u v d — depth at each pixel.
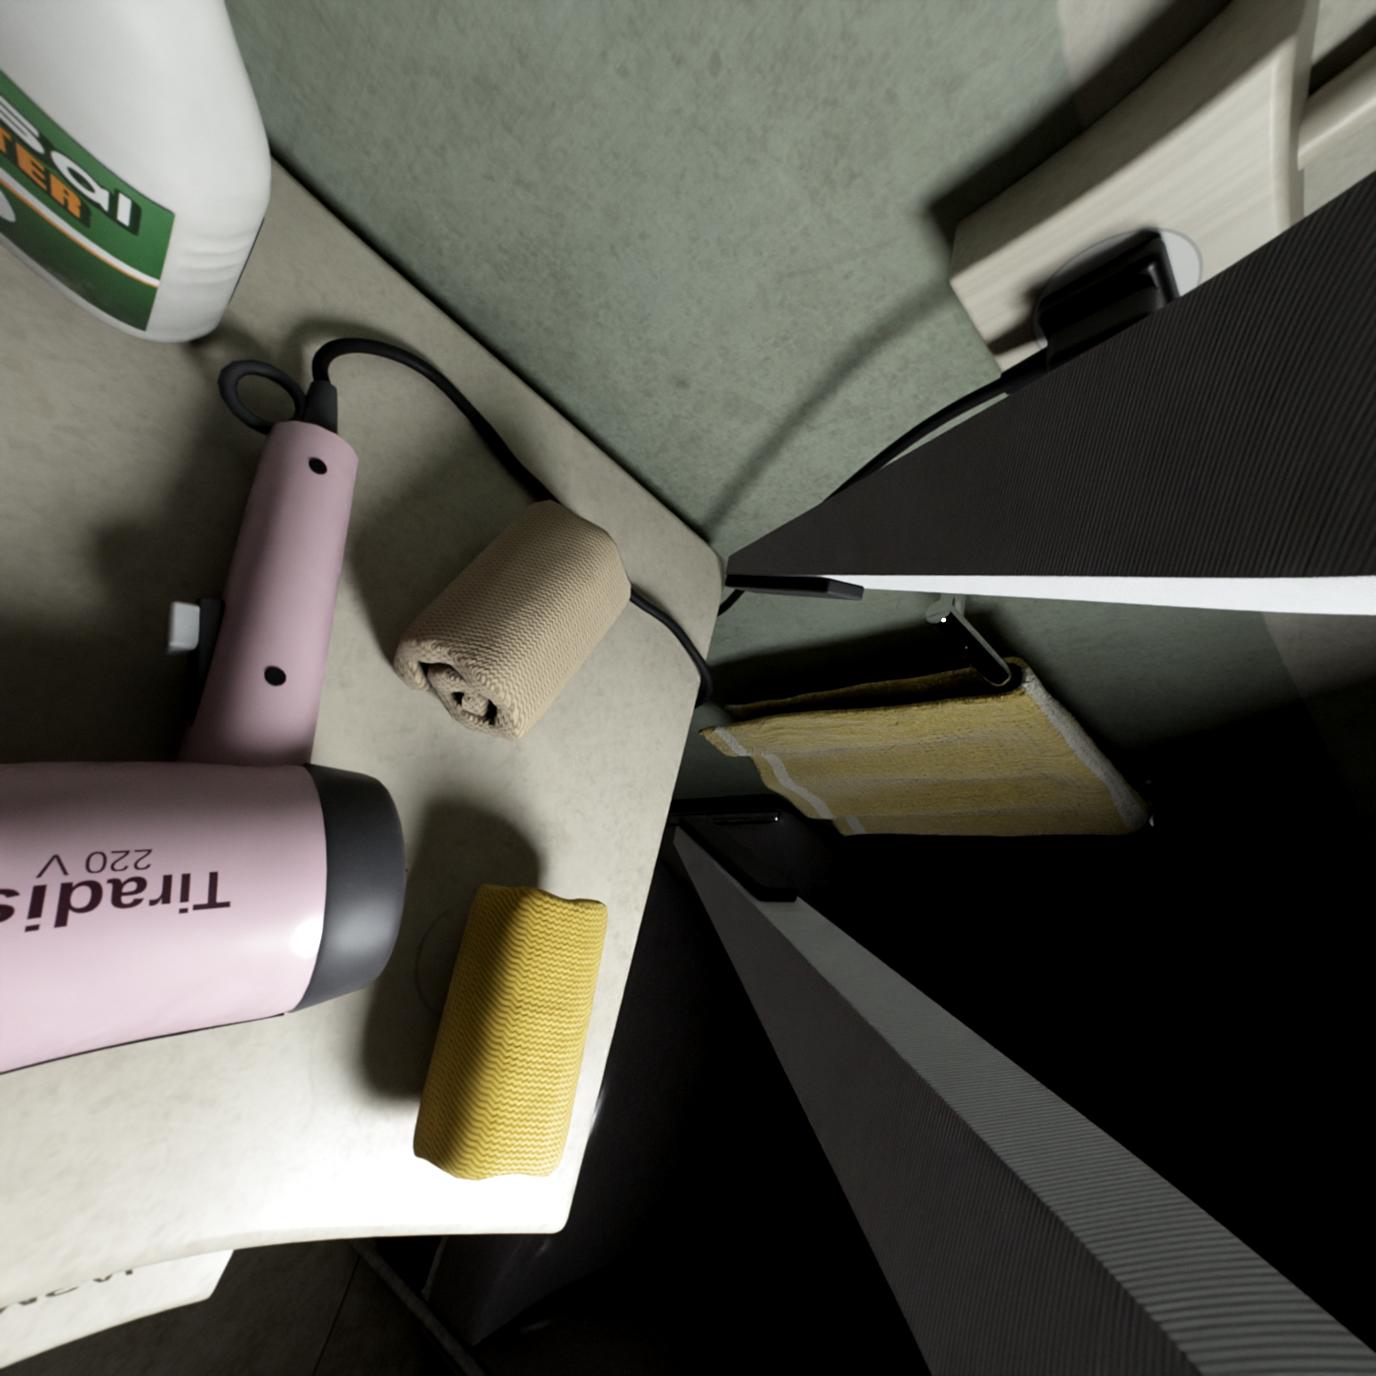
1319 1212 2.152
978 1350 0.059
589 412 0.419
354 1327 1.166
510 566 0.303
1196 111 0.224
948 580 0.076
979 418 0.071
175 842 0.192
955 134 0.262
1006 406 0.068
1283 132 0.227
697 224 0.308
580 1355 0.803
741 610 0.572
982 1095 0.066
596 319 0.361
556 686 0.310
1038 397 0.065
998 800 0.609
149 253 0.226
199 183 0.208
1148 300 0.242
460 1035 0.271
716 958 1.142
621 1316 0.847
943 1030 0.077
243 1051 0.259
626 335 0.366
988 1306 0.058
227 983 0.200
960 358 0.337
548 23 0.263
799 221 0.298
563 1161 0.342
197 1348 1.050
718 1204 1.078
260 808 0.210
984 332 0.287
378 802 0.236
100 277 0.238
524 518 0.322
